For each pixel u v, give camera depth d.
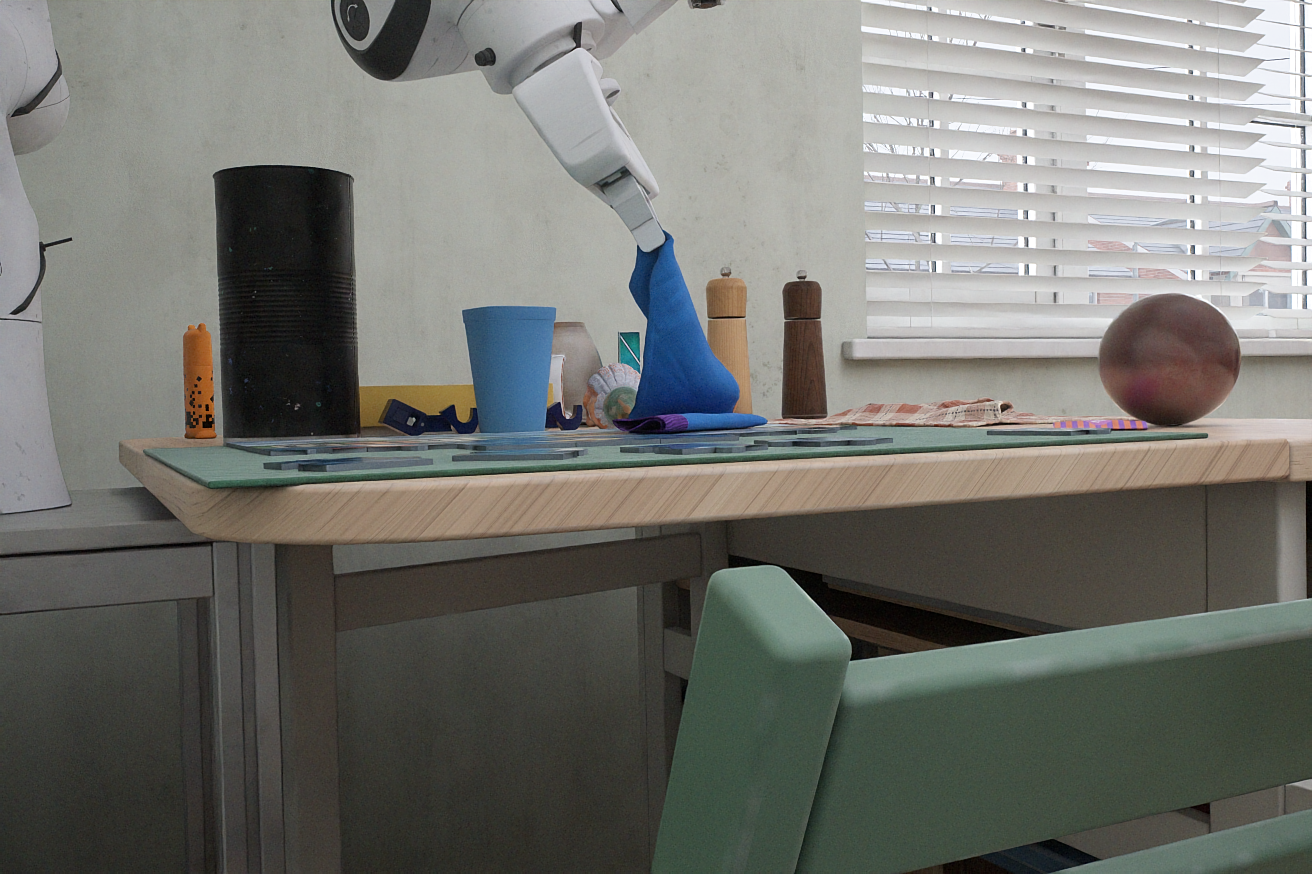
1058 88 1.989
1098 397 1.990
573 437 0.743
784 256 1.729
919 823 0.294
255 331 0.876
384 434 1.077
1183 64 2.150
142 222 1.367
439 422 1.029
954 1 1.922
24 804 1.324
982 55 1.931
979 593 0.911
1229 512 0.711
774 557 1.176
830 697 0.259
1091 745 0.310
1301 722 0.348
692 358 0.832
